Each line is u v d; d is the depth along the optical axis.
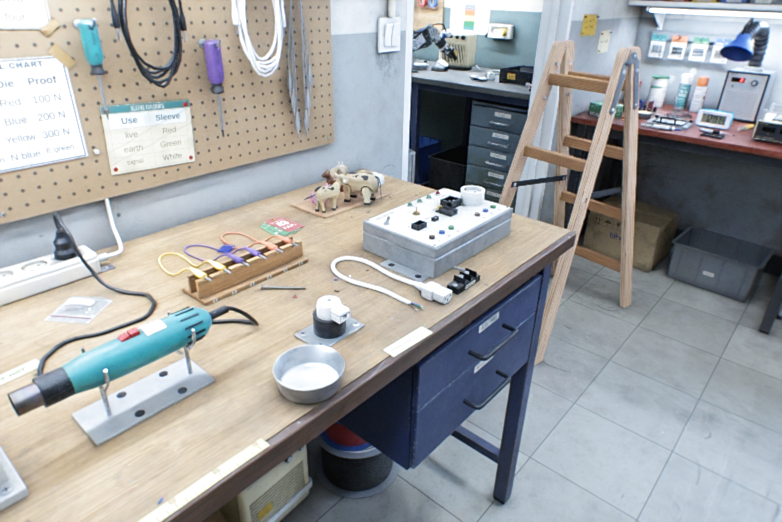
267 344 0.771
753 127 2.378
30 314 0.825
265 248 0.965
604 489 1.566
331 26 1.288
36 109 0.868
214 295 0.873
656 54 2.791
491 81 2.985
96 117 0.942
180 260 0.997
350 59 1.368
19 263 0.933
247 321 0.811
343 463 1.493
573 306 2.475
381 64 1.459
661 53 2.774
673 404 1.898
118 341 0.609
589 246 2.986
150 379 0.691
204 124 1.103
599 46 2.531
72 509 0.523
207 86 1.082
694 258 2.626
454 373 0.961
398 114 1.578
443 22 3.600
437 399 0.941
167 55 1.002
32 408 0.548
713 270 2.583
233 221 1.166
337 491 1.534
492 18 3.361
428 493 1.539
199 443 0.602
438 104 3.847
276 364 0.688
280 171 1.309
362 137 1.492
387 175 1.628
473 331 0.966
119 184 1.009
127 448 0.593
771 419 1.843
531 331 1.203
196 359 0.736
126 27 0.890
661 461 1.665
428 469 1.616
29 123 0.866
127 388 0.674
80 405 0.651
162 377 0.695
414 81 3.083
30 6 0.820
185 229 1.122
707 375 2.048
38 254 0.951
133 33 0.945
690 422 1.820
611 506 1.515
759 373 2.067
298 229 1.131
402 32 1.482
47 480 0.553
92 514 0.519
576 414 1.842
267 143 1.238
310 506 1.491
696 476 1.616
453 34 3.290
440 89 3.024
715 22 2.611
